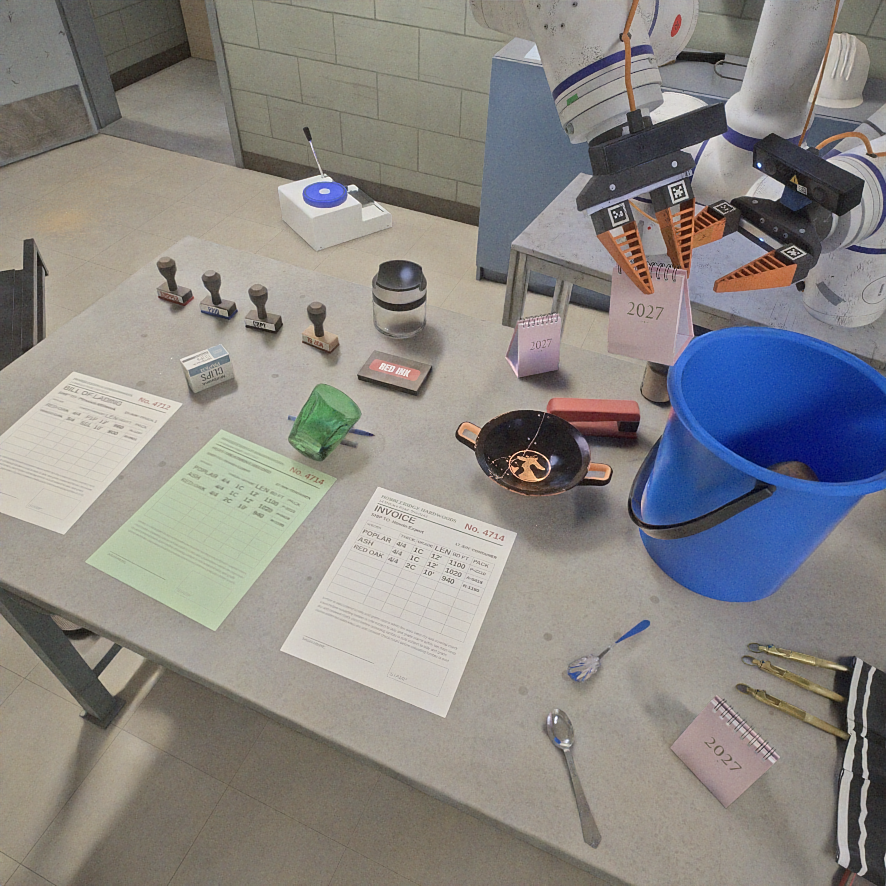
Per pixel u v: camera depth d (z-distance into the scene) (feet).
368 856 4.799
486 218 9.001
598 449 3.530
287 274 4.534
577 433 3.309
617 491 3.339
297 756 5.243
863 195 2.364
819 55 3.712
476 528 3.155
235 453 3.423
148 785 5.067
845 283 2.779
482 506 3.247
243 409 3.643
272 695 2.589
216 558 2.996
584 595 2.933
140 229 10.444
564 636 2.797
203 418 3.587
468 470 3.400
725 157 4.251
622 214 2.209
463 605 2.878
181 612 2.811
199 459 3.388
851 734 2.530
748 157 4.136
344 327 4.162
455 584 2.946
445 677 2.658
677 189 2.231
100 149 12.273
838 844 2.269
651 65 2.072
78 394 3.677
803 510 2.398
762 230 2.461
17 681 5.570
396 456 3.449
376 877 4.714
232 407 3.651
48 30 11.227
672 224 2.250
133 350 3.946
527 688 2.641
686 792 2.401
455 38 9.083
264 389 3.757
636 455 3.509
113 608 2.816
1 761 5.147
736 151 4.161
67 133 12.217
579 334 9.008
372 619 2.819
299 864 4.751
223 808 4.978
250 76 10.705
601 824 2.322
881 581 3.033
